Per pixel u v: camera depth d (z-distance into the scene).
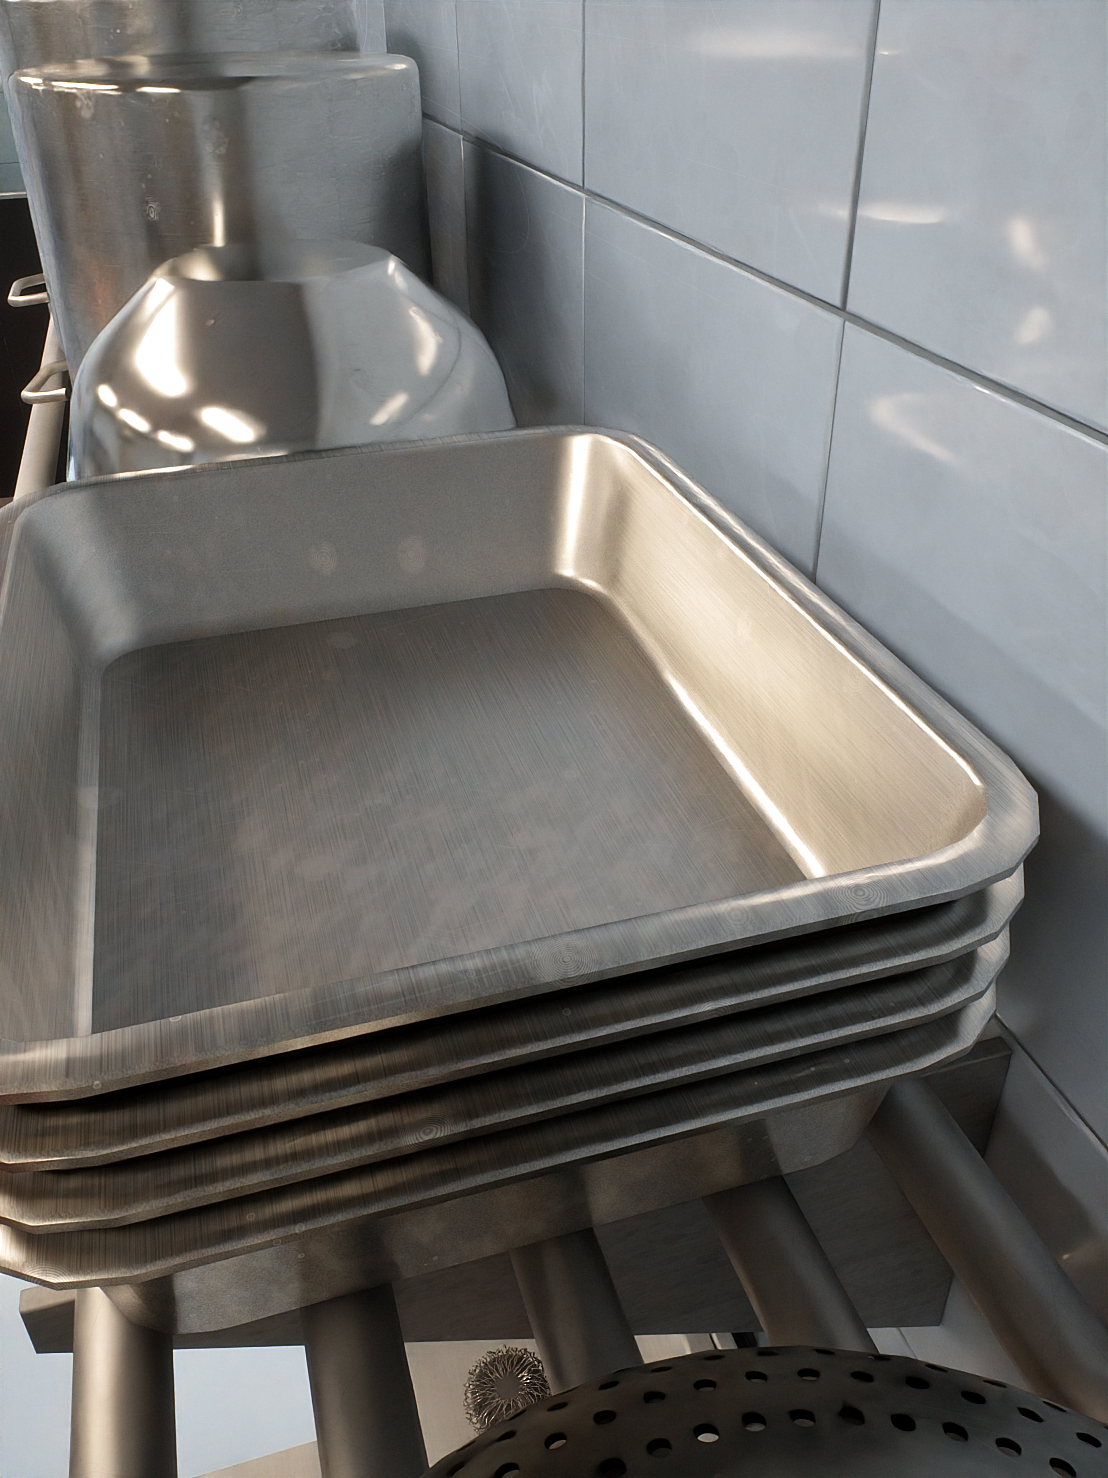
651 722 0.440
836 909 0.256
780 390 0.499
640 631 0.492
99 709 0.454
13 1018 0.280
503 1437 0.225
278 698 0.459
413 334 0.569
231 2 0.906
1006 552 0.373
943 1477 0.189
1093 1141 0.380
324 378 0.540
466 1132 0.257
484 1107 0.260
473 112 0.892
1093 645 0.342
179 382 0.540
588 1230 0.333
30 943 0.309
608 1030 0.254
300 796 0.404
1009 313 0.353
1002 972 0.412
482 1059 0.248
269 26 0.928
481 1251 0.313
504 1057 0.248
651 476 0.480
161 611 0.499
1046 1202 0.409
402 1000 0.236
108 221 0.723
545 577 0.538
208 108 0.684
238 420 0.534
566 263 0.742
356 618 0.514
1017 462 0.361
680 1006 0.258
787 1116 0.315
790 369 0.487
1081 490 0.336
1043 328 0.340
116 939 0.346
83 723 0.440
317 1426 0.296
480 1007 0.239
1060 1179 0.399
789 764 0.383
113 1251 0.253
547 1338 0.309
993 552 0.379
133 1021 0.319
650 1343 0.844
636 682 0.464
